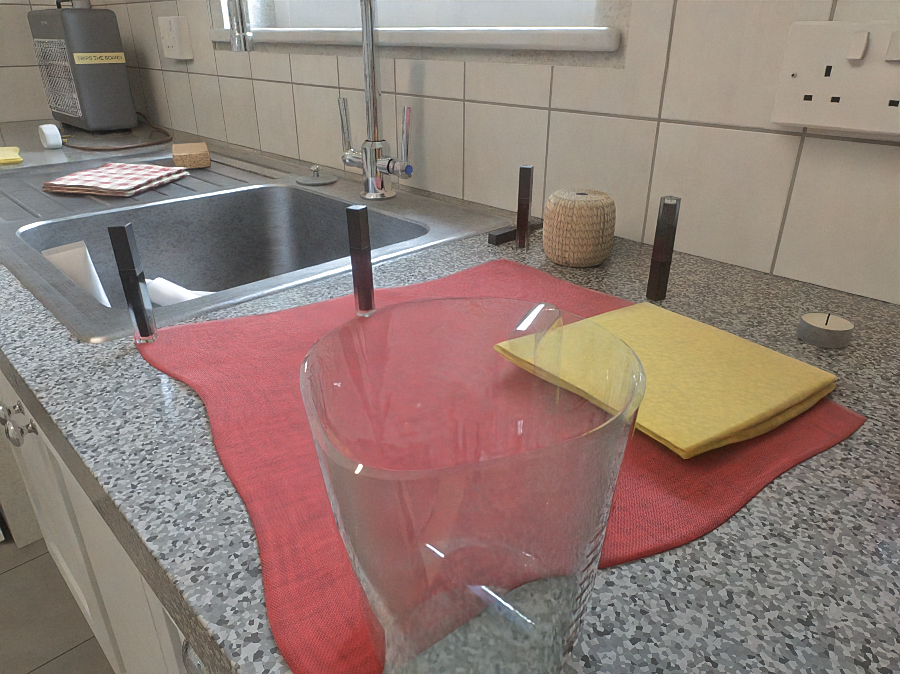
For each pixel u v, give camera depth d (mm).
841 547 310
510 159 861
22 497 1511
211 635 266
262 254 1062
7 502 1490
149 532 319
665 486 350
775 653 257
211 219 986
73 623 1348
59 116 1644
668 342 475
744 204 657
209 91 1422
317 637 260
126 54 1696
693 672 250
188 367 473
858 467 367
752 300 595
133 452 379
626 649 259
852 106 538
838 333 498
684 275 656
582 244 657
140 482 354
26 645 1300
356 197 951
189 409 422
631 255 714
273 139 1287
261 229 1049
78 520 869
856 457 376
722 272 664
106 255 894
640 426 380
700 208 691
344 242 962
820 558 304
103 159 1227
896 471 364
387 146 915
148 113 1709
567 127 781
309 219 1017
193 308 566
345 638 258
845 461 372
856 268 600
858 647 260
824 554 306
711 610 276
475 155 905
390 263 688
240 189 1008
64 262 710
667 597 283
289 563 299
